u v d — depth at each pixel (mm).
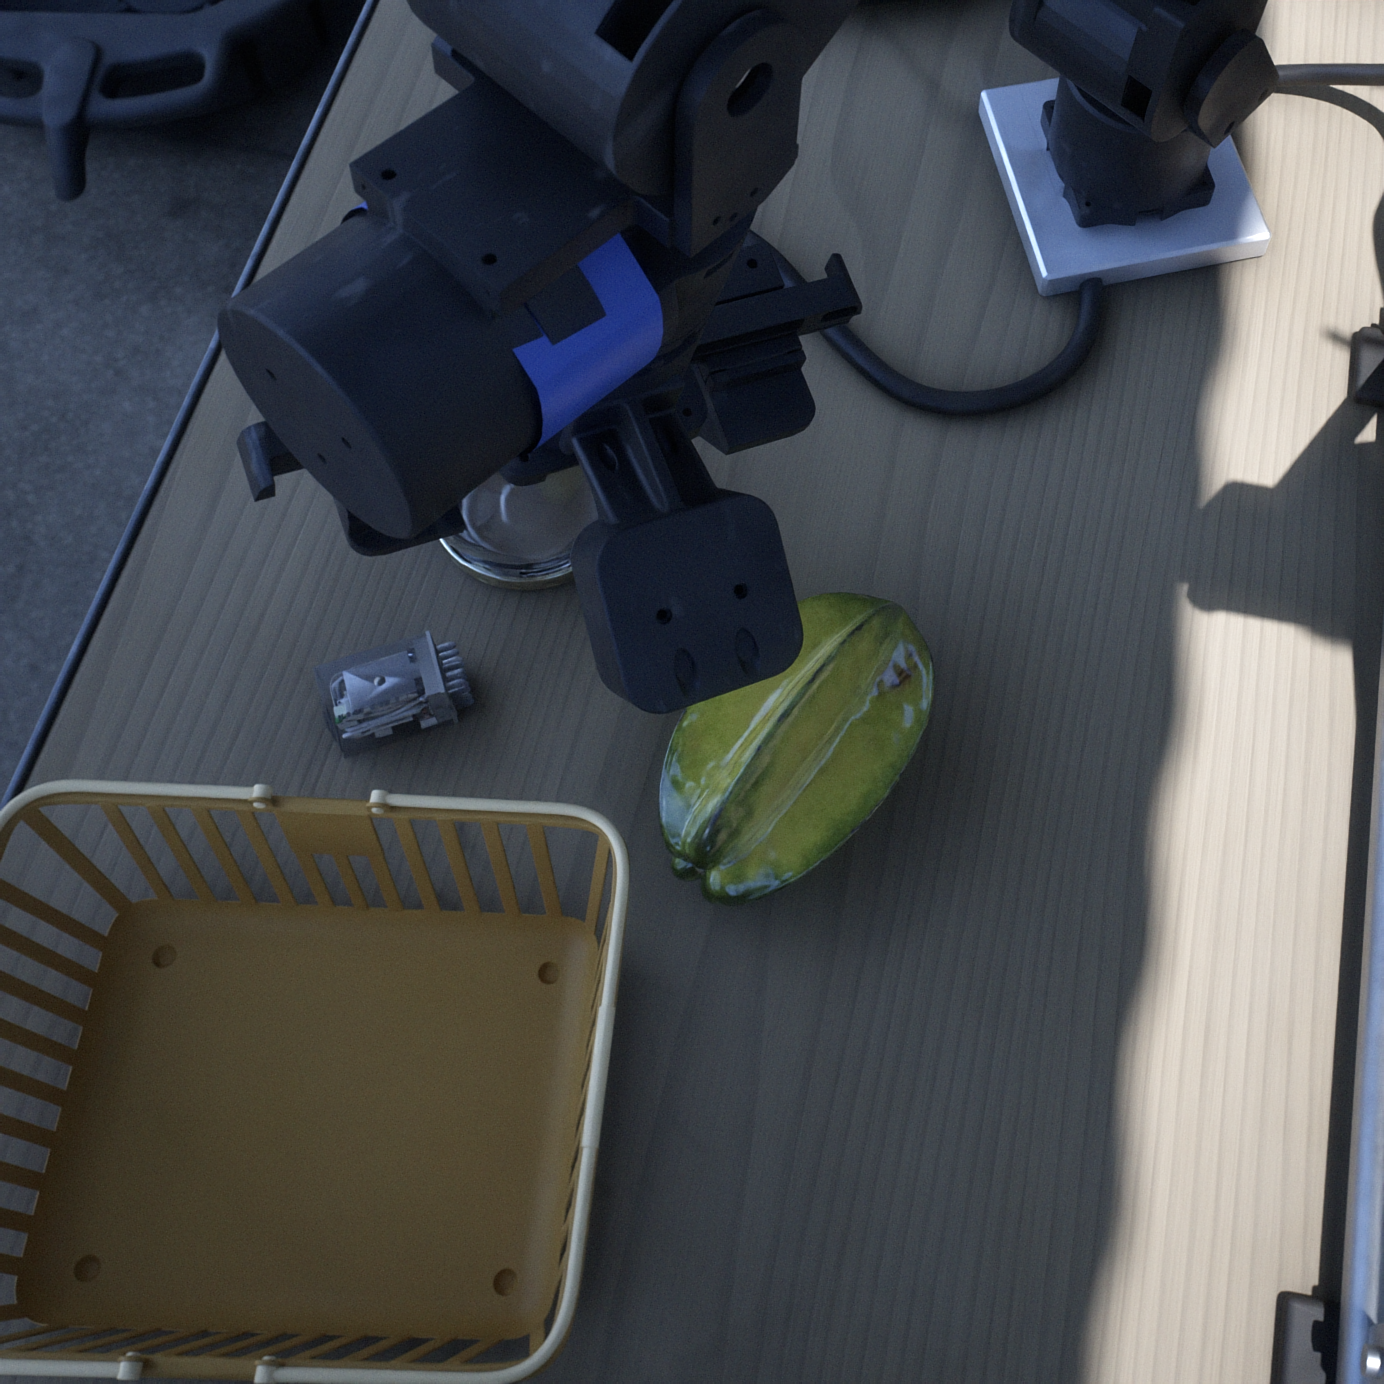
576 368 403
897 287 717
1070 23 621
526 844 597
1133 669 645
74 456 1616
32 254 1714
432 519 398
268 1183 538
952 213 736
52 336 1673
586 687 625
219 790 515
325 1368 448
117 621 622
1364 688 649
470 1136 549
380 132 733
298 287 383
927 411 690
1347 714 643
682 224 394
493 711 618
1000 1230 551
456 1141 548
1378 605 665
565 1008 568
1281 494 685
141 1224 530
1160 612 657
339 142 729
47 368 1657
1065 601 656
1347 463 694
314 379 377
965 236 731
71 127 1600
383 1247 532
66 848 531
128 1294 520
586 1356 525
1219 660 649
